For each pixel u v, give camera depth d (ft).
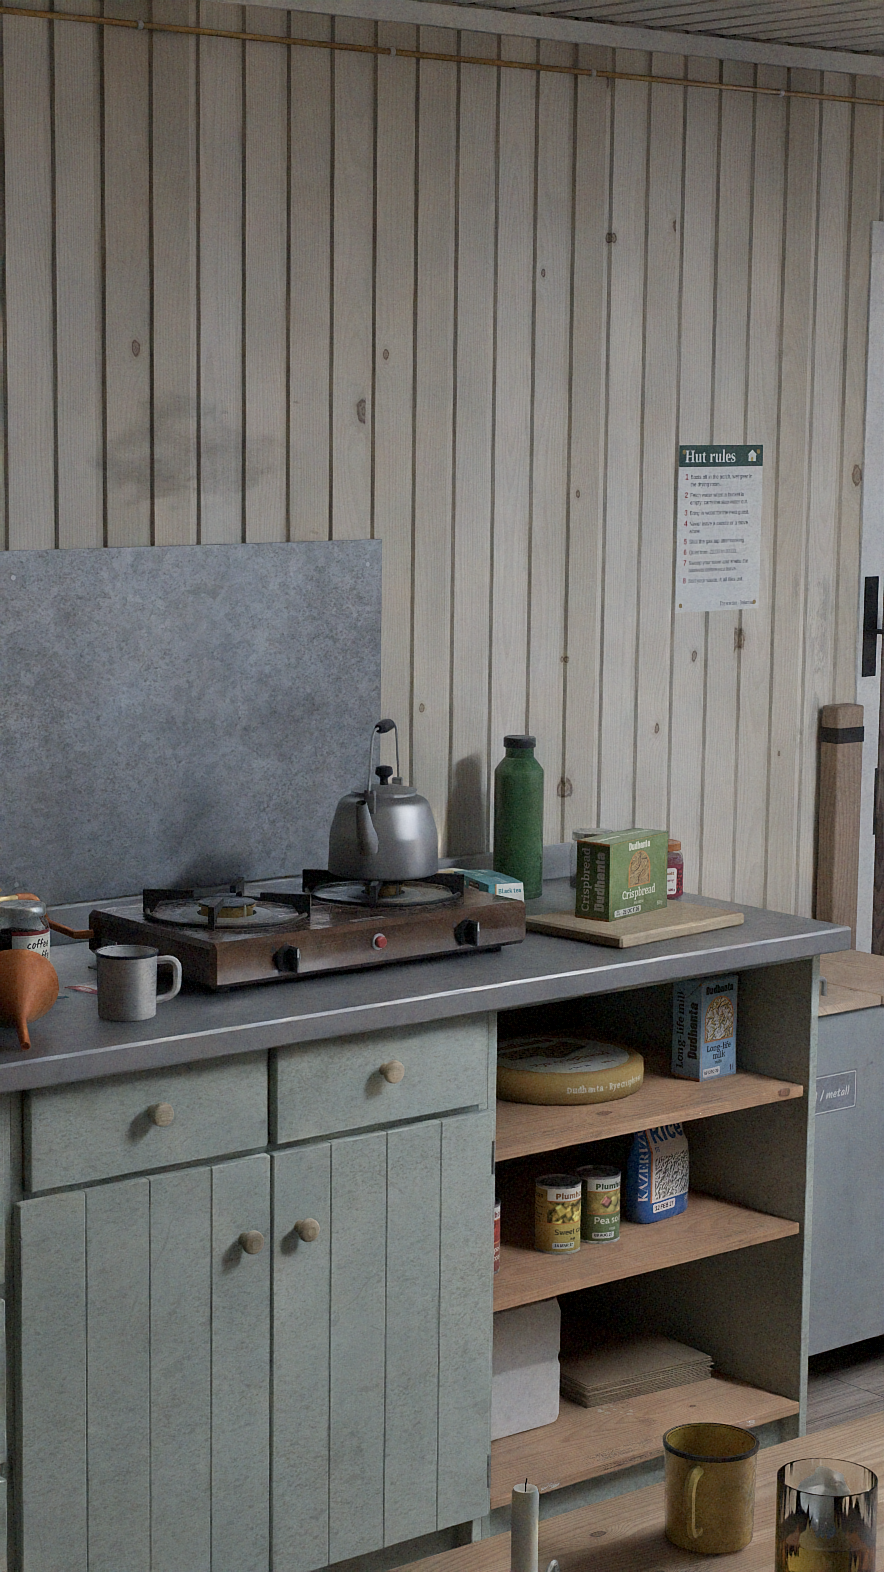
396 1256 13.206
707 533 16.562
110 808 14.148
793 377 16.875
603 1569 7.974
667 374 16.224
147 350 14.014
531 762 15.347
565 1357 15.513
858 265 17.113
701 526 16.524
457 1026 13.277
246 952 12.914
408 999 12.906
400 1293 13.249
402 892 14.162
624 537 16.163
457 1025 13.276
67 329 13.686
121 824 14.201
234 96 14.135
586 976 13.586
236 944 12.885
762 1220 15.138
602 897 14.455
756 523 16.809
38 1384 12.021
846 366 17.153
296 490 14.662
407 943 13.514
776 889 17.309
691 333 16.305
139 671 14.161
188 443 14.205
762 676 17.011
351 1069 12.901
